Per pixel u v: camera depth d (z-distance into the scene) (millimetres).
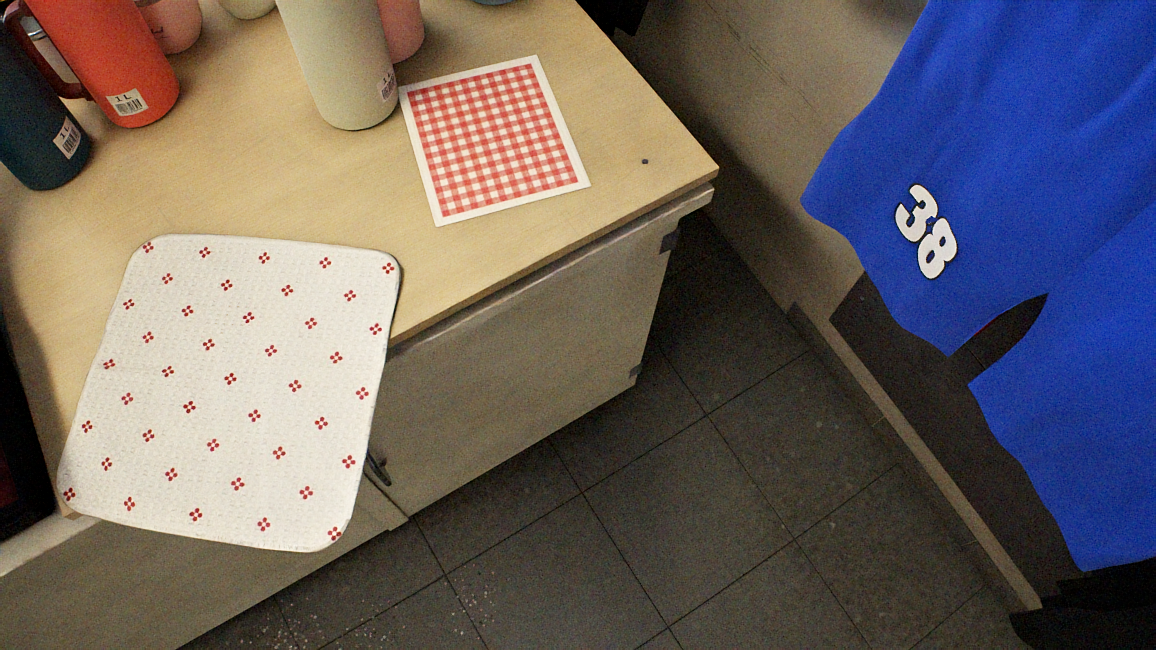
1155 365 475
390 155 807
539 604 1358
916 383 1317
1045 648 837
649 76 1630
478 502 1430
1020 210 526
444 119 828
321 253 746
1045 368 587
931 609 1383
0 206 760
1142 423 508
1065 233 501
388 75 783
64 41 674
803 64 1170
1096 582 810
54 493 675
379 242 762
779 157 1359
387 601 1345
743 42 1277
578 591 1371
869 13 991
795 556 1416
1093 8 401
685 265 1666
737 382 1559
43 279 725
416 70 859
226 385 688
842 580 1400
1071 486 619
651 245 947
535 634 1336
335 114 789
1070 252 507
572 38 891
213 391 686
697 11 1347
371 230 767
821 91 1165
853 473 1489
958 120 548
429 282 746
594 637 1339
